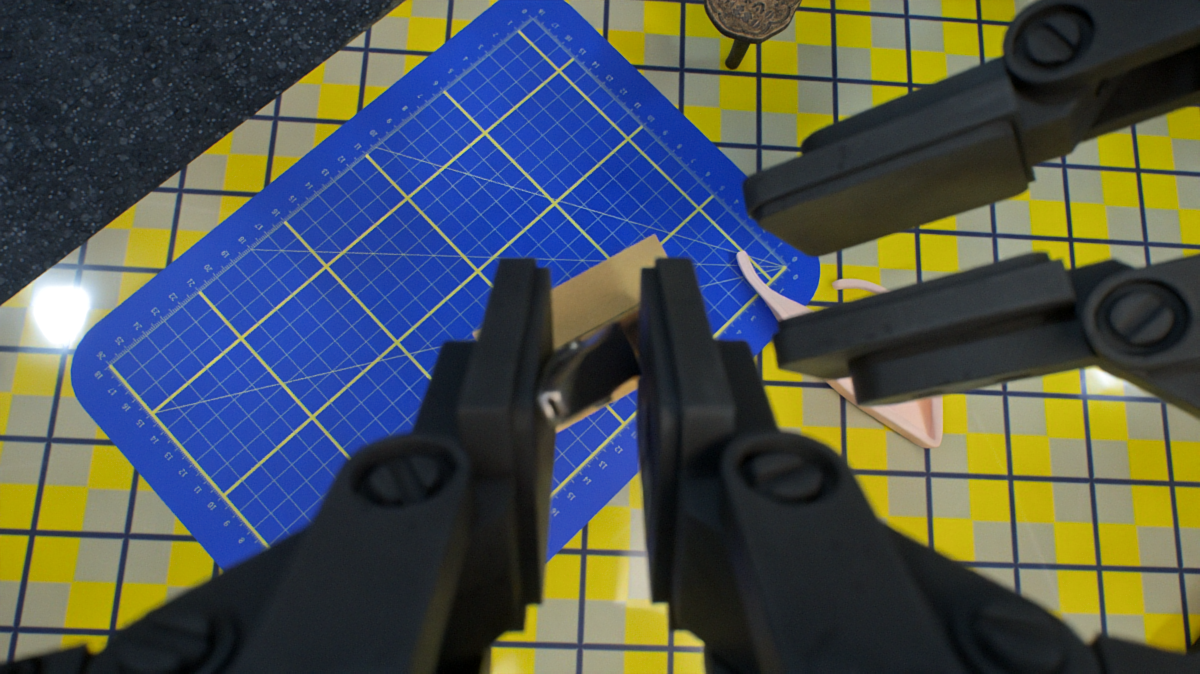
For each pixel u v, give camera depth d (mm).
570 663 321
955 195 118
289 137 360
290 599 54
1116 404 358
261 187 354
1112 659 59
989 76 106
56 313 338
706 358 79
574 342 90
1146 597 341
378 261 348
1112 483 350
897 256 366
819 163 110
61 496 323
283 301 342
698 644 326
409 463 69
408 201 354
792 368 115
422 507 63
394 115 362
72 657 58
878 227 128
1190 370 89
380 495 65
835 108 379
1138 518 348
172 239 347
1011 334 100
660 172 364
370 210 352
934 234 369
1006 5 397
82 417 330
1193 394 89
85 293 340
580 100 369
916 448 348
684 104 375
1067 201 377
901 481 345
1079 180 379
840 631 52
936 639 51
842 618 53
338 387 336
